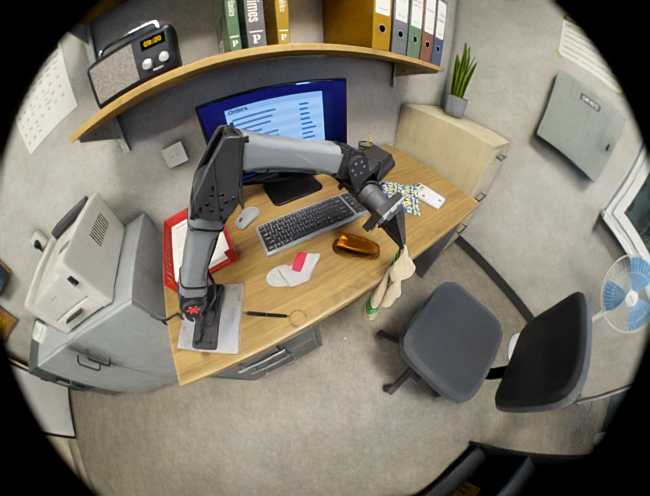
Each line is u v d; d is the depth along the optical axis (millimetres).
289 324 455
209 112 414
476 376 511
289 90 492
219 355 397
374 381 934
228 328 429
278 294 506
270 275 540
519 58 373
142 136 409
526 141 650
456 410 746
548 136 467
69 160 230
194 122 503
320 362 1018
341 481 555
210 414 770
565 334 237
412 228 645
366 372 970
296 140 266
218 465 559
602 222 318
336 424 787
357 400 871
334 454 671
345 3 299
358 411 830
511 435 501
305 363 1014
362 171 349
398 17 296
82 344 261
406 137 1024
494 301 1162
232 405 828
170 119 440
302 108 558
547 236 736
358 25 339
